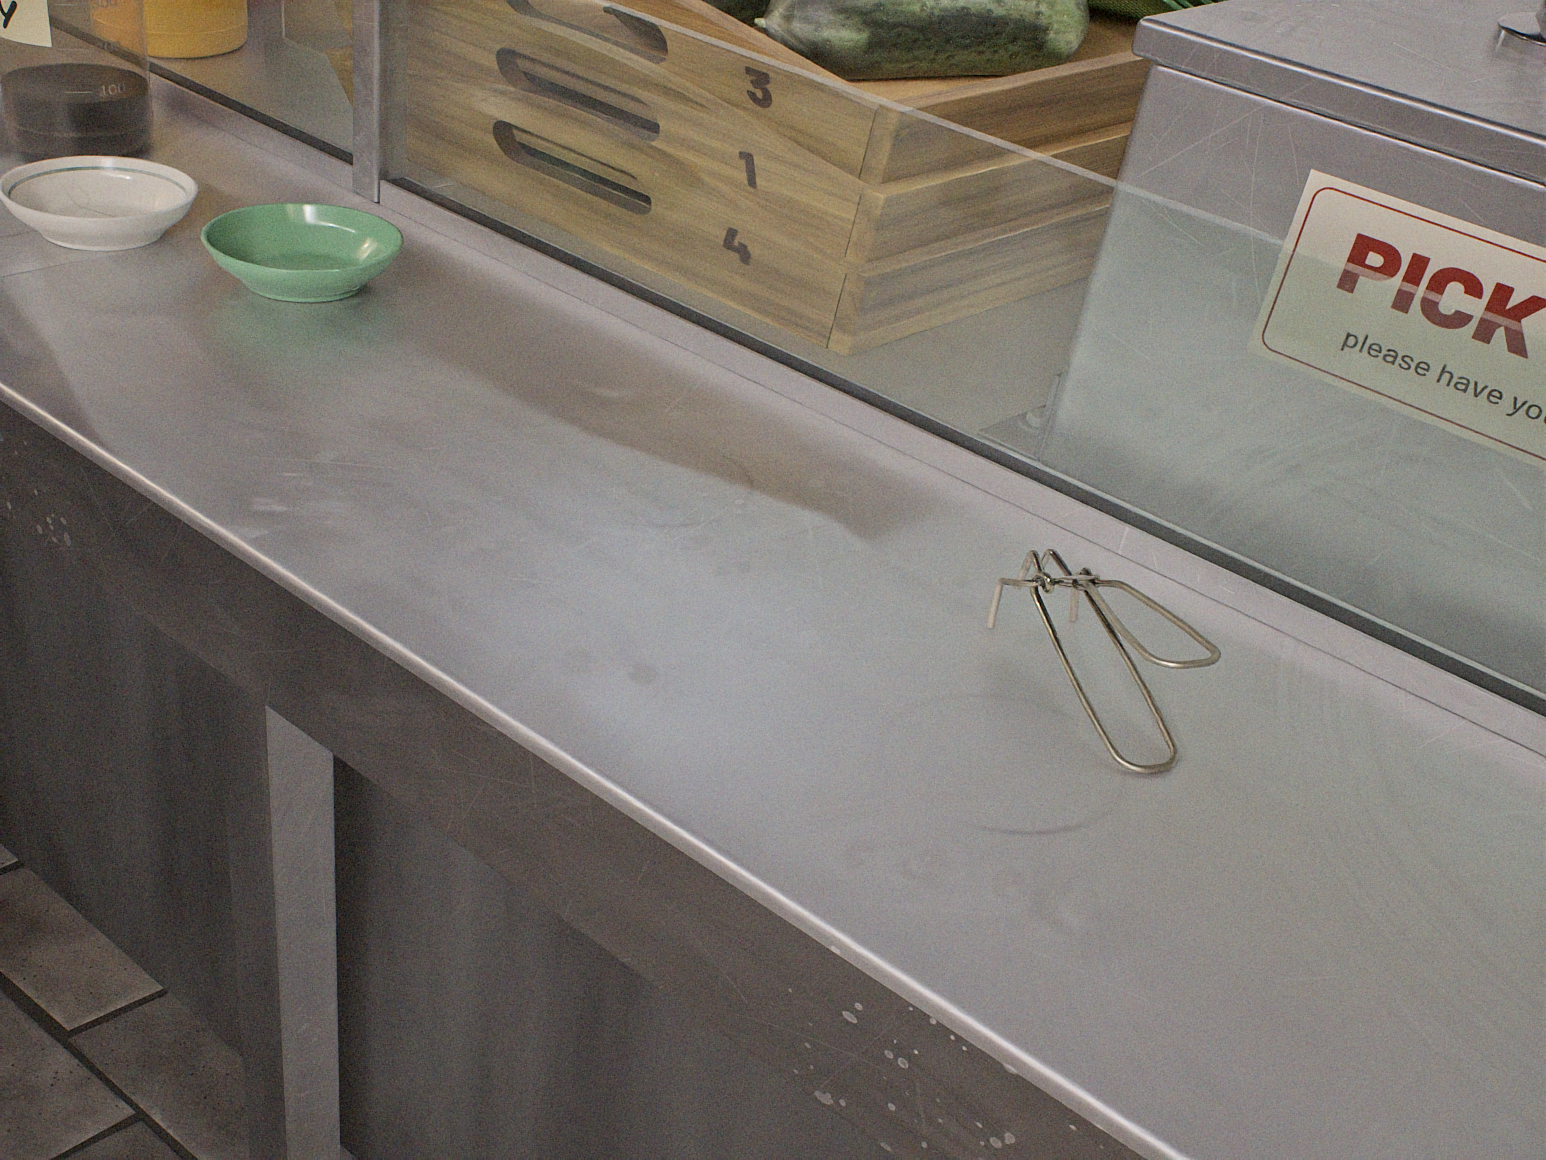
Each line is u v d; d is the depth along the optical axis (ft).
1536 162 1.679
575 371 2.342
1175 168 1.941
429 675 1.781
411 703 1.827
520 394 2.273
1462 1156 1.384
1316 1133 1.389
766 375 2.348
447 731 1.803
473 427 2.190
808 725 1.758
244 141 2.905
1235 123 1.875
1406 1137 1.395
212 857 3.893
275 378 2.243
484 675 1.773
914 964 1.498
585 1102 3.240
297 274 2.354
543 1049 3.262
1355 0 2.035
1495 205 1.734
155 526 2.040
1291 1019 1.489
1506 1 2.105
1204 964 1.533
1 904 5.036
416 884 3.321
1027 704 1.824
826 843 1.615
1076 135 2.513
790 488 2.143
